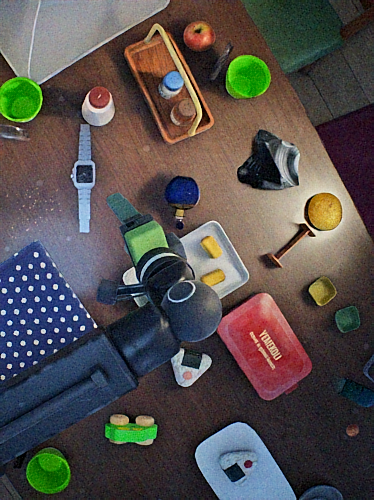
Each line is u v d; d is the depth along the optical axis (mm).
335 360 1222
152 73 1166
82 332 1125
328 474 1217
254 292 1197
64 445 1136
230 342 1138
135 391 1159
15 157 1131
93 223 1152
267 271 1202
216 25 1194
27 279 1124
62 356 681
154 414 1164
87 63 1154
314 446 1213
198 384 1178
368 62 2047
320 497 1180
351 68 2036
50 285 1116
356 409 1228
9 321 1119
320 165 1222
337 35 1532
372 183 1529
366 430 1231
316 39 1519
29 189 1134
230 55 1197
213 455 1169
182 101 1094
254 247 1198
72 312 1122
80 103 1151
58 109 1145
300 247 1213
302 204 1215
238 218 1194
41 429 672
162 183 1173
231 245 1168
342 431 1223
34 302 1127
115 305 1156
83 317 1130
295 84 2002
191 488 1173
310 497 1198
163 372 1168
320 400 1216
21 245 1131
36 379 673
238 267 1188
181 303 707
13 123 1131
